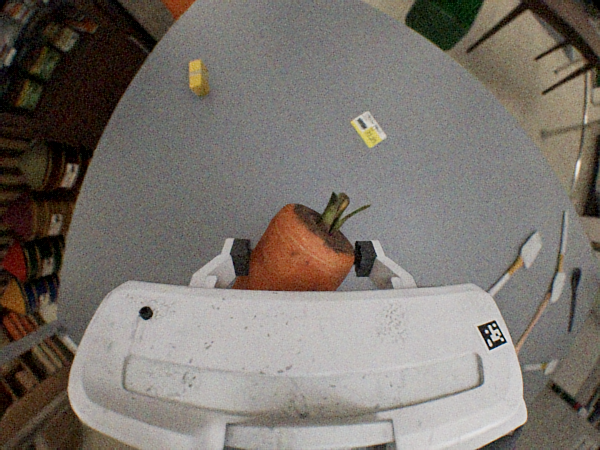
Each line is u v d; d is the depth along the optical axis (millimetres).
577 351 770
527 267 423
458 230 431
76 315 472
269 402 65
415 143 413
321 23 384
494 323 81
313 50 393
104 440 1614
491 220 427
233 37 390
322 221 138
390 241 436
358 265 141
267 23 385
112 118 410
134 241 442
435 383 67
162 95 406
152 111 410
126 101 406
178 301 92
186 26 384
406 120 408
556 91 1084
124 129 414
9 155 489
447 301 94
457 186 421
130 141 417
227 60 397
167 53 393
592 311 777
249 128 414
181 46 391
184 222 436
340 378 72
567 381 717
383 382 70
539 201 419
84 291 461
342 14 380
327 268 124
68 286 462
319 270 123
